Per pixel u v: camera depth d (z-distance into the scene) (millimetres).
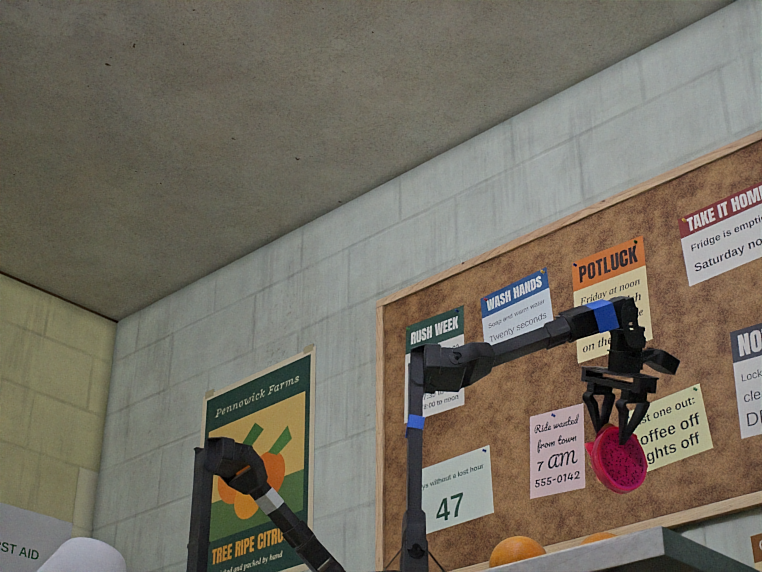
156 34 3050
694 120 2904
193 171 3564
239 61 3140
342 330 3502
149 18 2999
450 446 3031
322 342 3543
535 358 2948
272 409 3583
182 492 3735
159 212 3753
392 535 3053
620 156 3022
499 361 1912
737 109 2829
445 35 3056
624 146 3025
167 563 3655
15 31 3039
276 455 3493
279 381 3609
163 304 4206
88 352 4230
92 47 3092
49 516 3714
